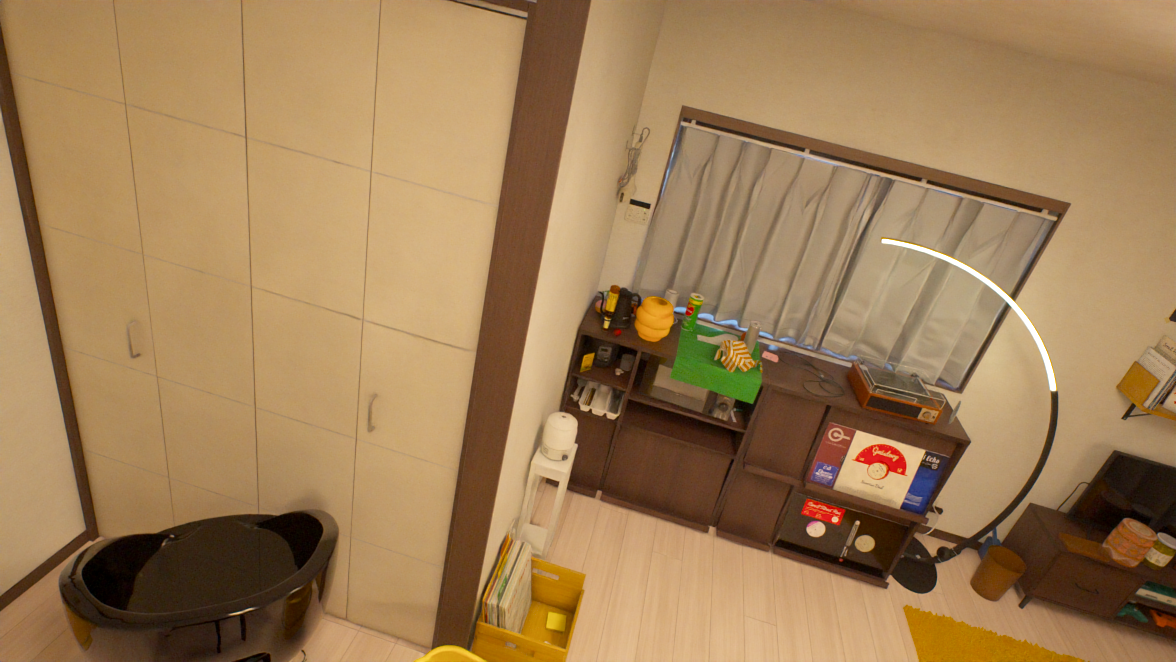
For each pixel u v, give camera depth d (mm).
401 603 2320
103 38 1632
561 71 1414
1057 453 3276
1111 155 2683
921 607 3128
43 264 1979
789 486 3167
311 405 2009
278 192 1716
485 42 1449
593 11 1434
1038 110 2668
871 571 3210
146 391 2130
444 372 1854
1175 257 2794
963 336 3159
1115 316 2944
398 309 1795
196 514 2342
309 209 1719
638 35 2232
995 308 3022
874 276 3088
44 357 2098
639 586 2875
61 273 1989
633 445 3245
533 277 1637
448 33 1457
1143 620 3184
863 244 3010
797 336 3305
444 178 1605
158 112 1689
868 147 2856
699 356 2993
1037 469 3037
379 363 1887
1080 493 3342
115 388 2153
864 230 3048
